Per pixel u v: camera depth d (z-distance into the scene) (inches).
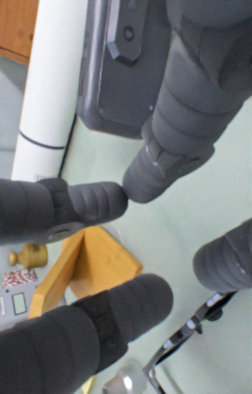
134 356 10.03
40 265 18.10
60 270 8.73
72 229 2.82
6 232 2.12
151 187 2.88
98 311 2.23
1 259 27.57
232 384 6.62
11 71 42.62
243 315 6.37
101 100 6.98
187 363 7.85
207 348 7.25
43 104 12.43
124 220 10.54
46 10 10.67
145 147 2.70
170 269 8.41
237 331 6.50
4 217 2.05
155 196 3.08
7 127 48.05
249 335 6.25
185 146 2.12
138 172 2.85
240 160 6.42
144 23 7.02
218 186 6.93
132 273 9.48
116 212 3.14
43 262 18.08
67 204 2.69
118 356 2.12
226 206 6.74
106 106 7.14
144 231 9.49
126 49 6.86
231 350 6.64
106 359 2.06
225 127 2.11
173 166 2.36
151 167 2.64
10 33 27.02
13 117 47.51
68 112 13.16
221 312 6.26
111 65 6.90
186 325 6.13
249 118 6.22
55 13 10.53
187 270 7.83
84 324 2.02
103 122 7.23
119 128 7.69
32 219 2.28
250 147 6.21
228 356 6.71
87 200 2.86
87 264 11.67
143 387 9.26
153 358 6.79
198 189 7.48
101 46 6.57
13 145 50.93
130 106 7.72
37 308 7.70
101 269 10.90
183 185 7.94
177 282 8.17
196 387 7.57
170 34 8.07
